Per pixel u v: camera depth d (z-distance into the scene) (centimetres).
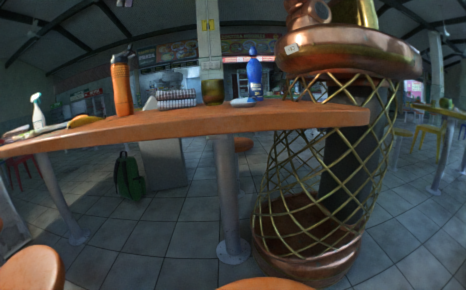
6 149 25.5
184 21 435.7
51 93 490.8
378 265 50.2
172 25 444.2
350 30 26.3
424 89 549.5
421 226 57.5
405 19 288.6
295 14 43.2
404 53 24.3
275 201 87.4
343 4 40.4
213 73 272.0
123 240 82.8
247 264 69.6
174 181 142.6
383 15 320.5
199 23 244.2
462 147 132.5
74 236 73.5
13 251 38.3
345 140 37.8
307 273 46.4
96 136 26.2
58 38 310.1
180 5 363.8
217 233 91.9
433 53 259.2
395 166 129.9
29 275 14.3
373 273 47.5
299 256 48.7
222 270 67.1
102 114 556.3
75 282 46.0
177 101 55.4
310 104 38.0
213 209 114.9
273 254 53.2
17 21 116.7
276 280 25.0
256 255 65.8
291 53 37.5
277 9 402.3
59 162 234.1
